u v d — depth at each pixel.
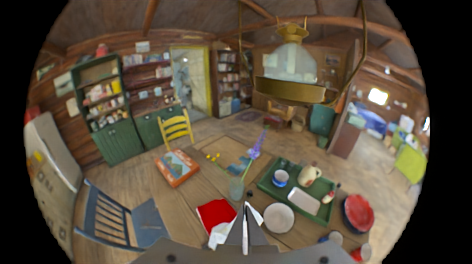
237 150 0.889
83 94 0.945
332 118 1.975
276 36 3.091
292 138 2.319
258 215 0.155
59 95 0.560
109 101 1.348
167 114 2.062
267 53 2.934
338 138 1.552
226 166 0.741
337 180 1.182
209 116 3.454
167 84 2.177
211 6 1.434
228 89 3.149
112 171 1.395
